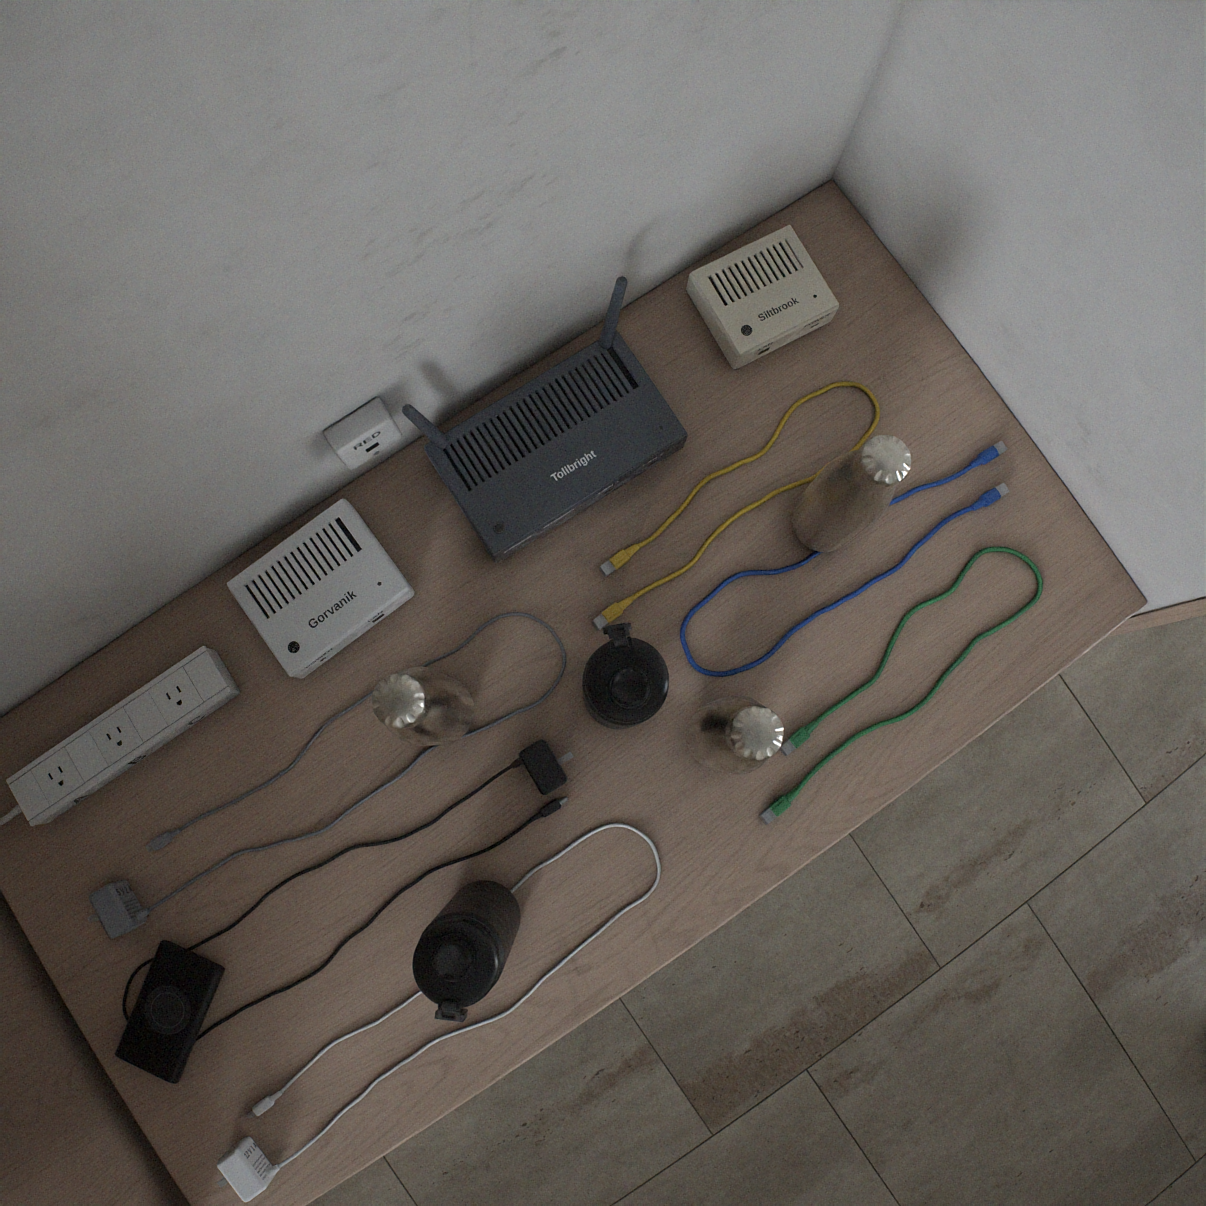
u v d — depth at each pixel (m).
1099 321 0.897
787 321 1.083
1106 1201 1.659
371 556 1.037
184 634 1.070
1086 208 0.825
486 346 1.004
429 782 1.048
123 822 1.037
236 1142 0.985
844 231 1.154
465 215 0.759
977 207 0.959
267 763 1.049
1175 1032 1.709
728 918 1.029
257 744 1.052
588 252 0.952
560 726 1.059
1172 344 0.827
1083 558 1.094
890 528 1.097
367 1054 1.002
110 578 0.932
